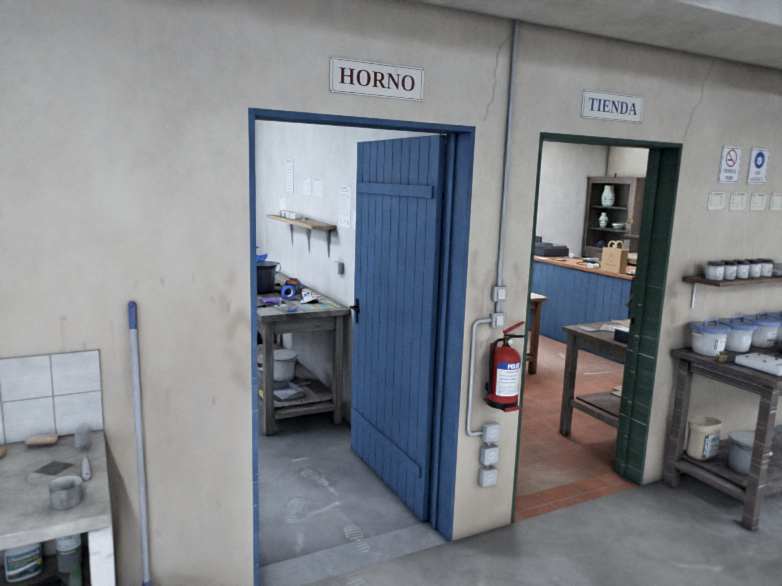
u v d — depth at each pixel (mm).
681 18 1796
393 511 3293
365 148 3552
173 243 2166
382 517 3231
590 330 4171
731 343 3554
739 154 3529
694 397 3759
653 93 3128
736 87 3417
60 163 1961
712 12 1726
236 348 2344
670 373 3608
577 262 6839
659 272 3451
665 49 3111
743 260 3510
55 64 1907
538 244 7385
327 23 2280
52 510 1646
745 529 3238
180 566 2400
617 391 4419
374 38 2376
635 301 3613
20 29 1850
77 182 1993
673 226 3384
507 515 3190
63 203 1985
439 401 3007
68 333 2062
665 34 2829
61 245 2005
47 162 1944
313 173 4808
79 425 2059
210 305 2268
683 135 3288
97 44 1949
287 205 5463
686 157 3331
